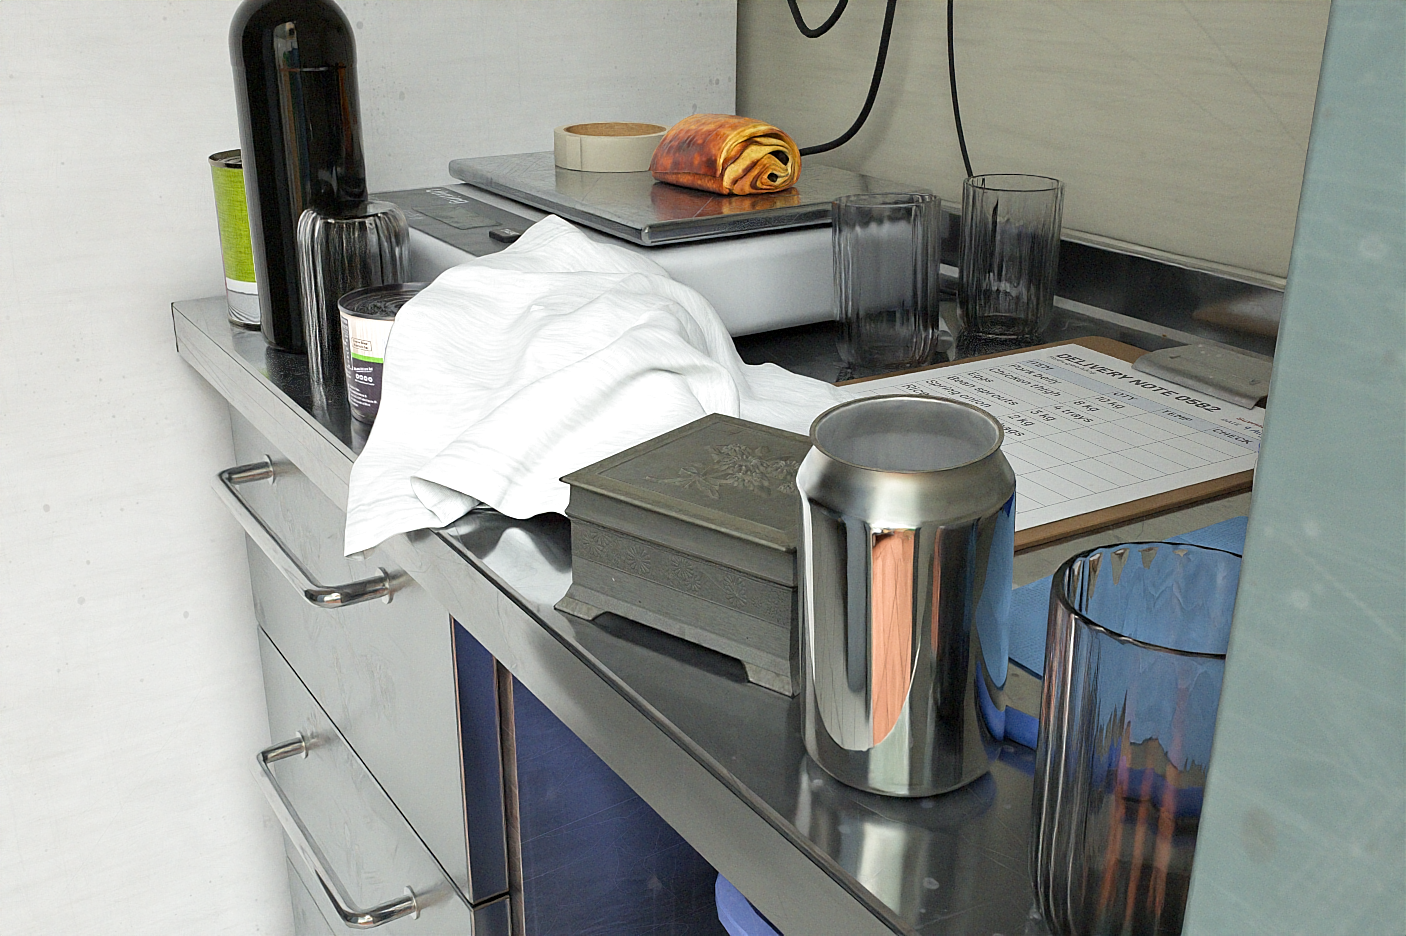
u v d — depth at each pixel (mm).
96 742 1095
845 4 1087
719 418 604
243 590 1124
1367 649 161
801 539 416
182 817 1156
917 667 406
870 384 818
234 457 1086
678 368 660
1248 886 183
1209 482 679
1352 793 166
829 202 888
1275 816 177
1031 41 1008
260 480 975
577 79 1149
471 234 869
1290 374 162
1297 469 164
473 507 645
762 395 776
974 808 432
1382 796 163
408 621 784
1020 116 1031
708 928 891
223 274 1038
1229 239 901
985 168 1071
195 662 1120
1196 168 911
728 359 774
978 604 404
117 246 990
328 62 822
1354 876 168
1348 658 163
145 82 967
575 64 1144
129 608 1076
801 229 893
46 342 984
